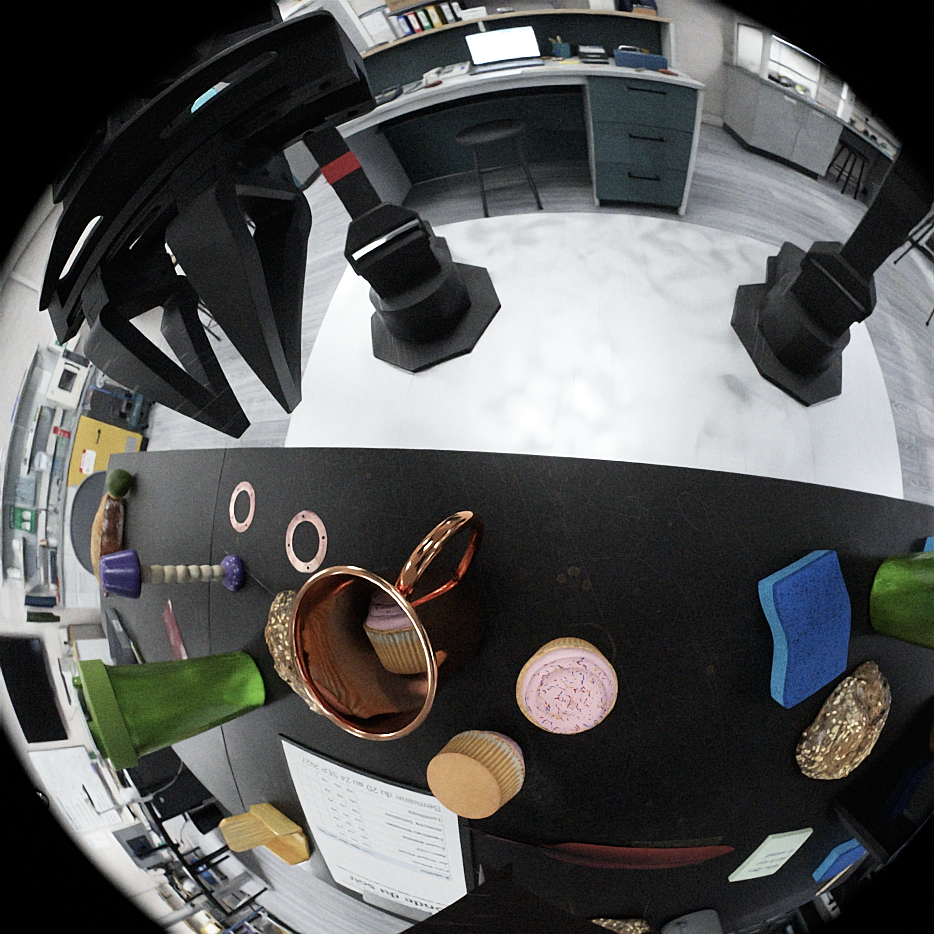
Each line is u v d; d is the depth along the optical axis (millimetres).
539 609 209
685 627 183
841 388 260
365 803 208
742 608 173
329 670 152
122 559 146
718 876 108
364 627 179
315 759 227
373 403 430
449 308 375
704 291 338
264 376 80
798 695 127
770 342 293
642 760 171
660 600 190
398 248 294
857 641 133
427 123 955
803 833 85
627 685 186
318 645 154
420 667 171
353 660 174
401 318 362
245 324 63
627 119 564
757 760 142
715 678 170
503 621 213
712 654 174
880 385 239
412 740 213
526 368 382
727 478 189
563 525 213
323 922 774
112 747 62
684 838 140
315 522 263
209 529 311
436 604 154
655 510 200
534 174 1219
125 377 55
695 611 182
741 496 185
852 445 256
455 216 1269
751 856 104
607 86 432
